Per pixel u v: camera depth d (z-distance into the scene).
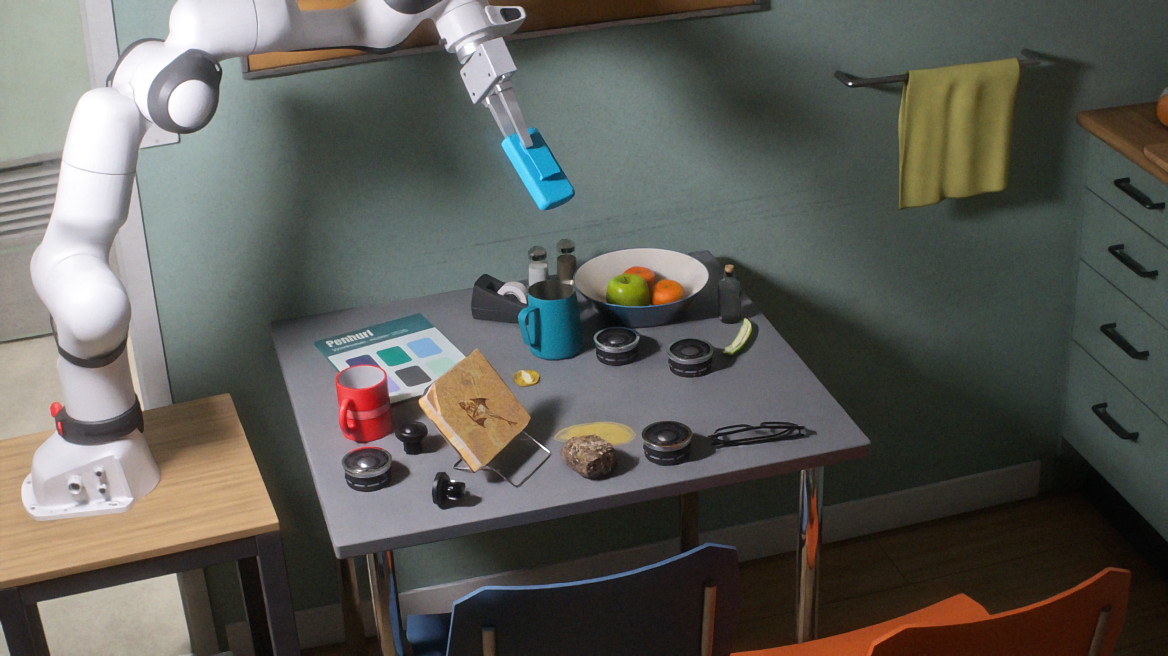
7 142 4.446
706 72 3.165
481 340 3.005
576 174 3.182
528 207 3.184
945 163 3.310
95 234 2.473
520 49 3.045
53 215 2.462
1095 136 3.411
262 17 2.464
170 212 2.992
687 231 3.298
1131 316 3.395
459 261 3.192
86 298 2.408
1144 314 3.344
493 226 3.181
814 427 2.707
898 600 3.521
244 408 3.199
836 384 3.551
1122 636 3.365
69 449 2.577
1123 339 3.440
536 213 3.194
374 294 3.173
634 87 3.138
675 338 2.983
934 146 3.282
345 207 3.082
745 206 3.310
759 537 3.653
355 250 3.124
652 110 3.168
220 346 3.130
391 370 2.912
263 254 3.077
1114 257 3.422
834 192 3.351
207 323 3.103
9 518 2.586
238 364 3.156
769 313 3.430
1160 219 3.228
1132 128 3.341
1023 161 3.444
